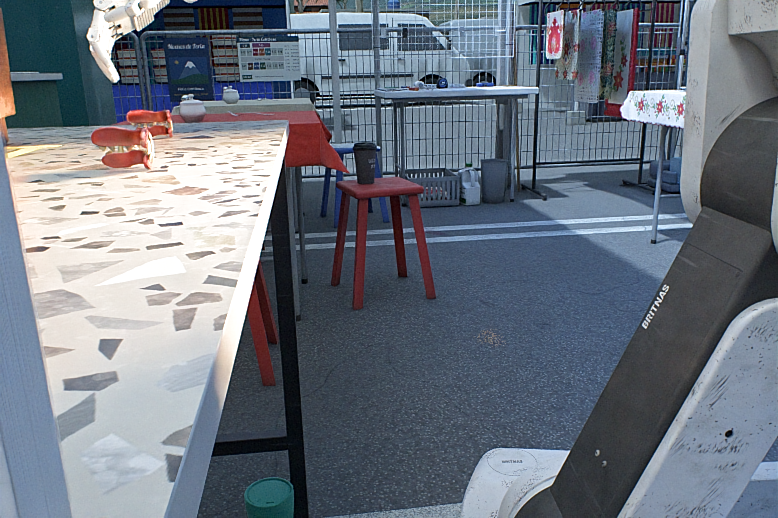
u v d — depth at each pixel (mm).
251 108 3428
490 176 4388
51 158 670
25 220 381
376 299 2639
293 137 2130
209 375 184
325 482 1473
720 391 532
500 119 4845
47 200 442
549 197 4602
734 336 520
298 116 2465
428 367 2027
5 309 83
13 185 507
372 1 4473
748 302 524
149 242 324
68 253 308
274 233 1144
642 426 574
